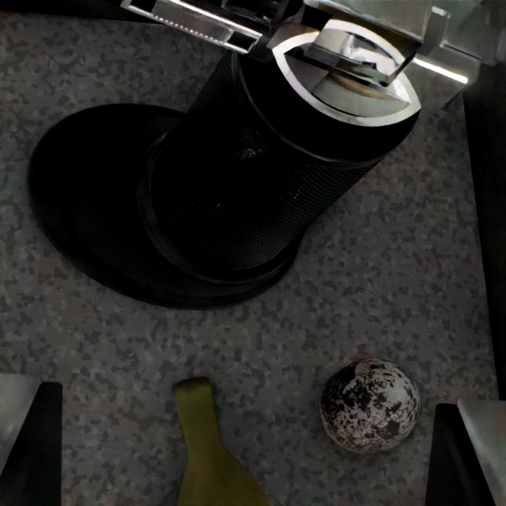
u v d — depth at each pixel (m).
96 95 0.346
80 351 0.322
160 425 0.323
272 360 0.338
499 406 0.106
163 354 0.329
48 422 0.100
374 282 0.355
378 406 0.310
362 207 0.361
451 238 0.368
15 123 0.336
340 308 0.349
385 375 0.313
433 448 0.107
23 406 0.099
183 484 0.304
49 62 0.344
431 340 0.355
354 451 0.325
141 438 0.321
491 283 0.370
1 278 0.322
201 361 0.332
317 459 0.334
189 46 0.360
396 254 0.360
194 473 0.301
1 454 0.090
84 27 0.351
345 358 0.345
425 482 0.341
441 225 0.368
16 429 0.096
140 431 0.321
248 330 0.339
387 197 0.365
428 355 0.354
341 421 0.317
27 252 0.326
